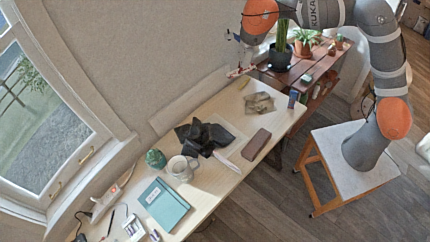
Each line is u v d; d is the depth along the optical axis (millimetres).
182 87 797
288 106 889
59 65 310
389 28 340
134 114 670
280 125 853
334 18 436
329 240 1240
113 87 524
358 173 875
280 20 756
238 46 901
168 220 640
